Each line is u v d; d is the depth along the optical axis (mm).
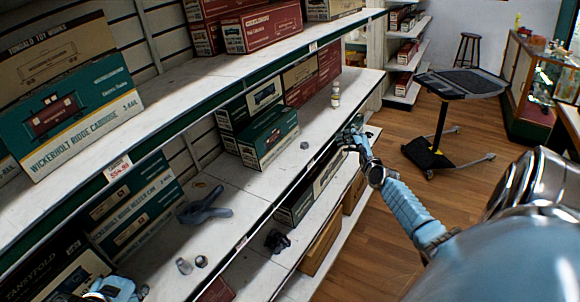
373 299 1290
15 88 325
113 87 398
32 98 287
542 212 95
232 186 827
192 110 430
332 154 1318
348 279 1416
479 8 2775
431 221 467
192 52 756
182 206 771
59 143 342
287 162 883
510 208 118
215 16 666
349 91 1268
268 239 1110
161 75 663
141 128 398
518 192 126
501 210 126
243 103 873
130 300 395
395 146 2327
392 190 581
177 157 829
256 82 546
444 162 1865
